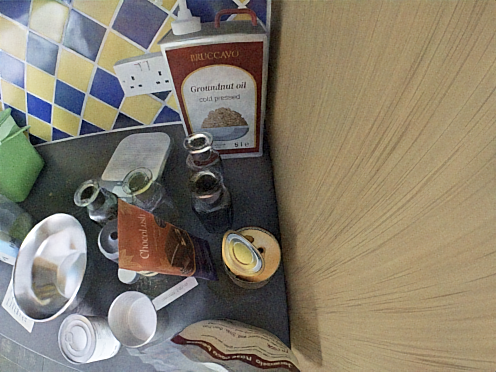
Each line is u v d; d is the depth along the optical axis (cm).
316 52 13.9
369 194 9.1
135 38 33.6
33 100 40.1
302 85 18.7
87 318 21.4
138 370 22.8
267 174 43.5
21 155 39.1
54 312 23.8
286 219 31.0
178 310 28.7
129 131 54.1
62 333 19.7
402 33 5.2
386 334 6.7
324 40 12.0
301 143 21.0
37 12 22.6
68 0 23.2
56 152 51.6
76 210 39.3
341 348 10.7
